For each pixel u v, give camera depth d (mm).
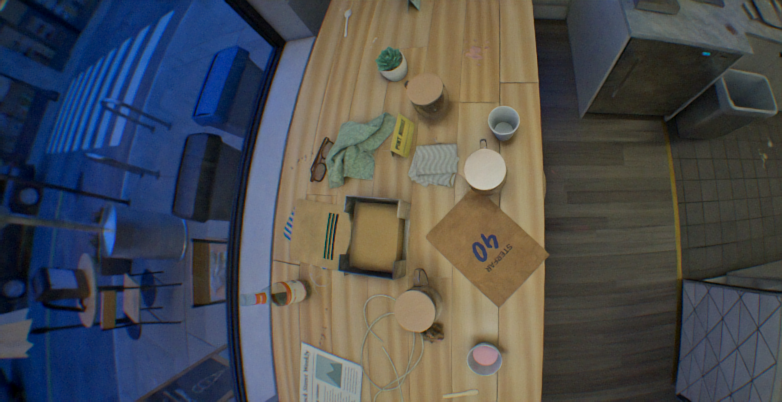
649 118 1863
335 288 651
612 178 1763
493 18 851
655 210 1692
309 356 592
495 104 768
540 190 701
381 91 796
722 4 1023
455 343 609
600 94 1548
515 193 702
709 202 1681
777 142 1768
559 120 1883
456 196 706
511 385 573
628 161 1788
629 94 1523
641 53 1147
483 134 746
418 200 706
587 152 1816
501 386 574
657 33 992
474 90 782
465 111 766
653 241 1640
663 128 1839
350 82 812
